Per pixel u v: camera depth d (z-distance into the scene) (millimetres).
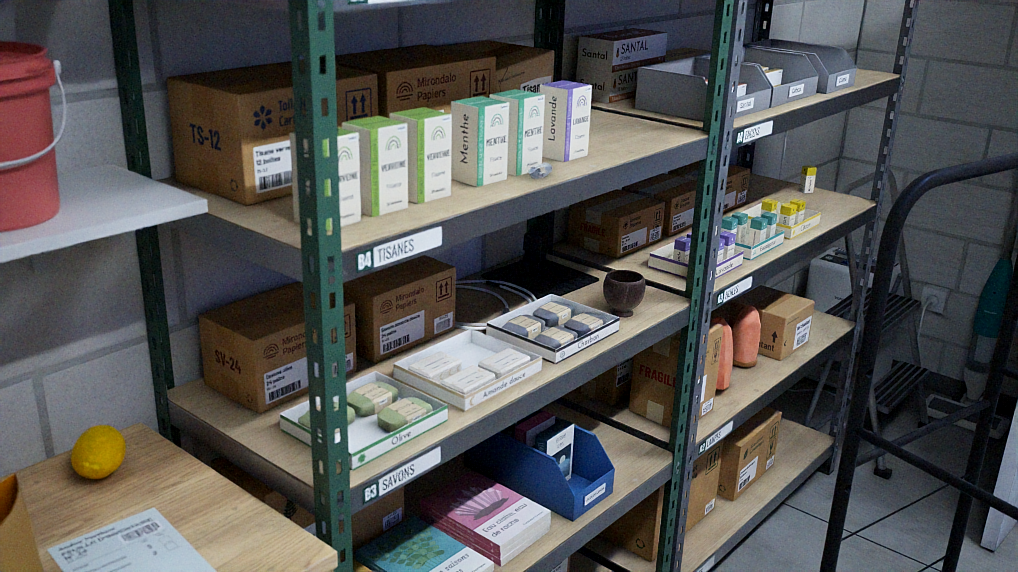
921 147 3460
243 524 1363
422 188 1434
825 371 3105
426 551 1807
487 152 1524
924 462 1682
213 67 1545
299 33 1126
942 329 3584
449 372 1685
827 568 1900
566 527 1942
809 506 2936
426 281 1791
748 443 2707
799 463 2934
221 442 1519
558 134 1677
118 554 1293
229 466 1712
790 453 2985
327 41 1137
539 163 1633
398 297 1745
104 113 1430
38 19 1324
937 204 3476
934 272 3548
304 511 1715
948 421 1988
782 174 3309
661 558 2327
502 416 1621
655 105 2086
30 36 1322
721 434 2349
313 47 1124
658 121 2038
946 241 3489
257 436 1504
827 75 2336
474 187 1526
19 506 1055
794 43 2541
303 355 1607
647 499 2430
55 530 1337
